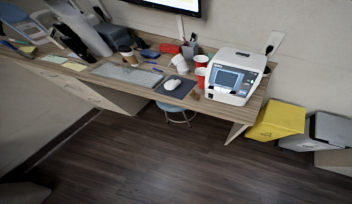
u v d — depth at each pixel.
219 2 0.511
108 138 1.181
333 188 1.120
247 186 1.068
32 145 0.949
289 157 1.238
